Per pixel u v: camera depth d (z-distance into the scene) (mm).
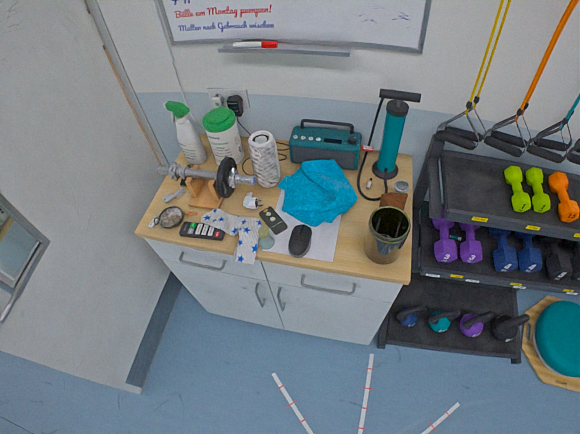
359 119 1073
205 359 1615
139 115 1260
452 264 1092
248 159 1175
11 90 673
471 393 1410
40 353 871
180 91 1129
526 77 781
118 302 1294
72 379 1542
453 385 1447
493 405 1358
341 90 995
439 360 1530
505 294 1623
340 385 1504
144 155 1348
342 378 1524
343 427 1385
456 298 1642
